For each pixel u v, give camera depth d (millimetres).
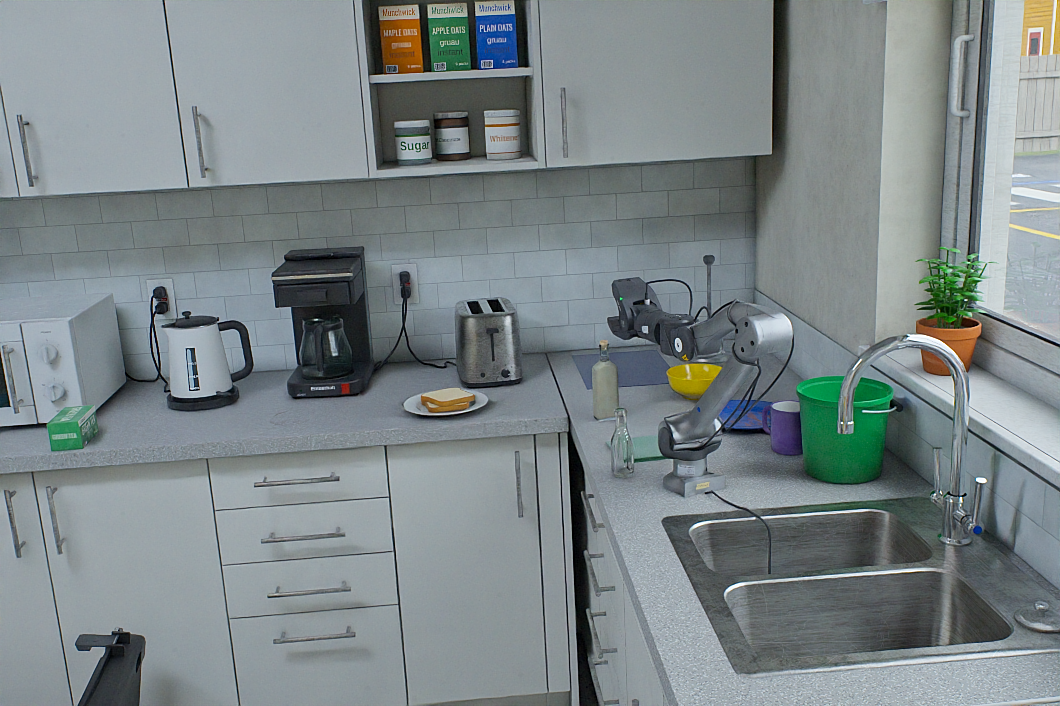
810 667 1417
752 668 1424
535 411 2572
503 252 3038
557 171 2993
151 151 2582
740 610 1664
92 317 2739
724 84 2651
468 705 2813
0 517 2516
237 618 2631
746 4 2607
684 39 2616
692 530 1870
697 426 1984
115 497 2526
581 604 2986
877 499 1955
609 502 2003
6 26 2488
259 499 2556
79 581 2571
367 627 2662
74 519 2532
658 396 2640
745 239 3085
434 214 2996
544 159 2661
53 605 2581
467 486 2590
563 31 2588
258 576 2605
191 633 2628
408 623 2669
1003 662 1415
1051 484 1604
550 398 2670
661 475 2123
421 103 2894
